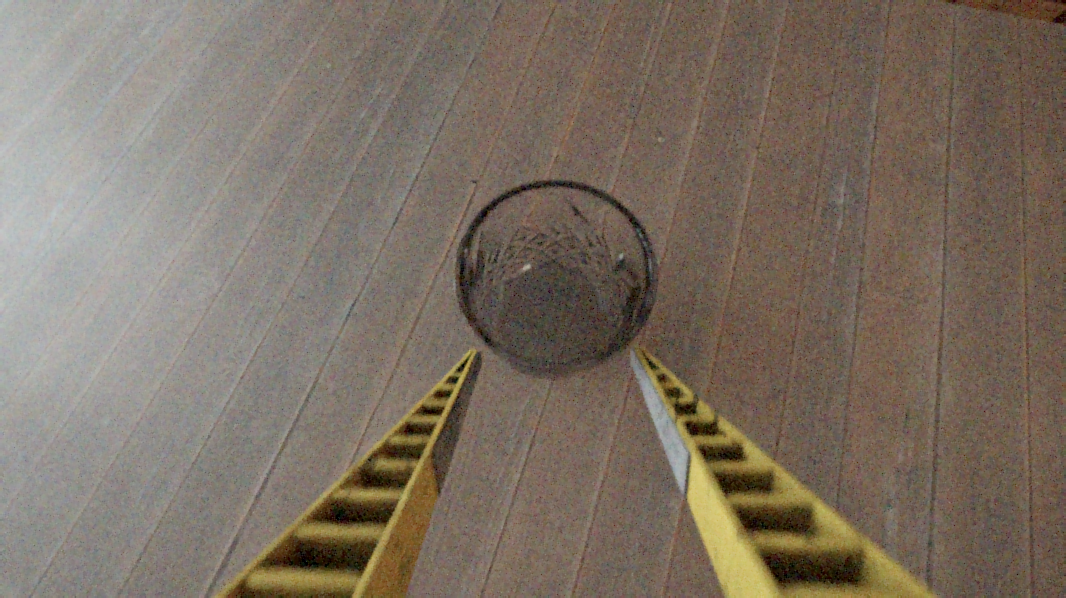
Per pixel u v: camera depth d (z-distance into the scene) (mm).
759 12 314
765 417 221
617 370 233
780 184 266
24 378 246
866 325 235
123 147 299
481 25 322
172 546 214
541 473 217
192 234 273
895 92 285
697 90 293
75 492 224
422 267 258
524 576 203
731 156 274
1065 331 229
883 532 202
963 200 257
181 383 241
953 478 208
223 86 314
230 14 339
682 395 131
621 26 316
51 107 315
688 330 238
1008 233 248
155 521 218
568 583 201
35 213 284
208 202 281
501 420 227
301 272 261
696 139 280
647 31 313
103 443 232
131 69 324
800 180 266
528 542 207
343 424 230
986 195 257
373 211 273
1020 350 226
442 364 238
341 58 318
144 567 211
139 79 320
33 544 217
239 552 211
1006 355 226
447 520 212
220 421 233
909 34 301
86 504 222
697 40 308
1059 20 798
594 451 219
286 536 80
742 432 219
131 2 349
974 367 225
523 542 207
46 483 227
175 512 219
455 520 212
